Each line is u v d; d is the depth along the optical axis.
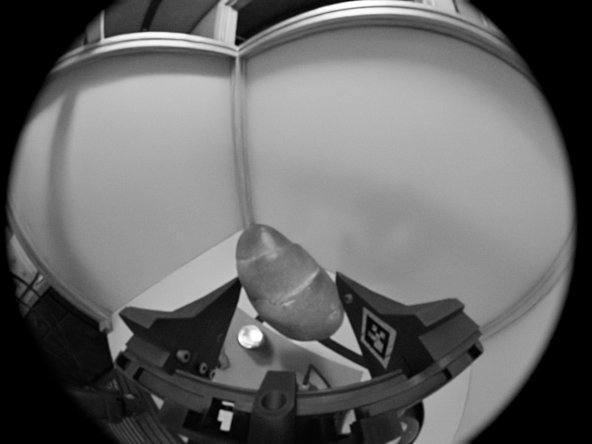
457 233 0.187
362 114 0.221
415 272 0.287
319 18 0.106
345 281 0.087
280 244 0.093
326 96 0.240
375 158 0.251
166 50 0.118
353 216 0.348
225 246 0.574
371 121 0.218
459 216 0.175
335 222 0.391
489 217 0.124
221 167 0.460
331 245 0.438
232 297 0.088
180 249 0.437
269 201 0.528
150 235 0.327
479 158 0.110
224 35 0.260
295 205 0.457
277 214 0.533
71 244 0.107
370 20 0.078
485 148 0.093
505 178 0.078
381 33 0.094
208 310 0.063
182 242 0.436
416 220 0.246
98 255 0.185
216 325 0.066
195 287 0.399
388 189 0.263
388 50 0.113
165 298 0.338
